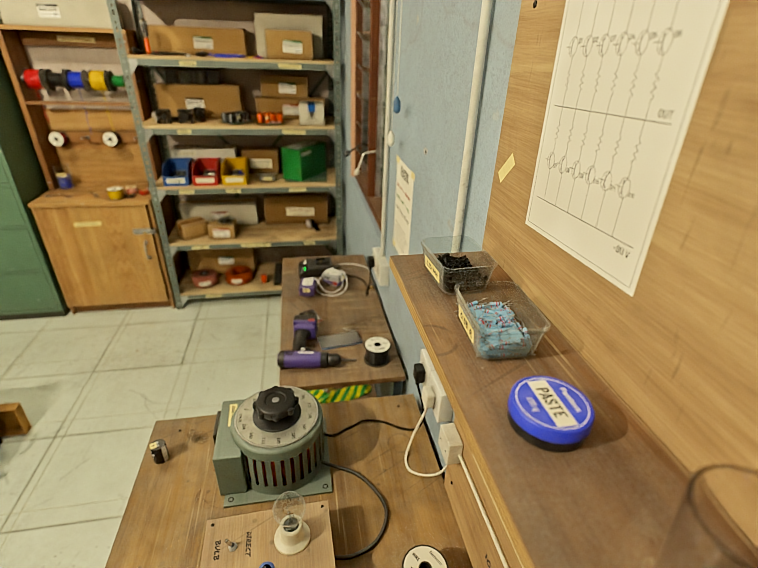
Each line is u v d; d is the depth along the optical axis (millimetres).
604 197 453
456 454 931
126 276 3051
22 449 2124
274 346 2900
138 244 2958
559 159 526
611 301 452
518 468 365
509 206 659
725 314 330
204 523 978
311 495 1046
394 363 1521
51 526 1801
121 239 2921
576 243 503
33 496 1913
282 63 2596
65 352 2771
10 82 2652
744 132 308
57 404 2386
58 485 1963
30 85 2653
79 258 2931
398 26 1334
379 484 1080
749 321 313
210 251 3378
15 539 1750
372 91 2016
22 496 1911
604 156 449
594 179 466
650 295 401
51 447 2140
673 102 364
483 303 552
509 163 650
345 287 1975
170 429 1207
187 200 3274
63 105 2899
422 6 1086
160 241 3019
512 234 655
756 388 311
